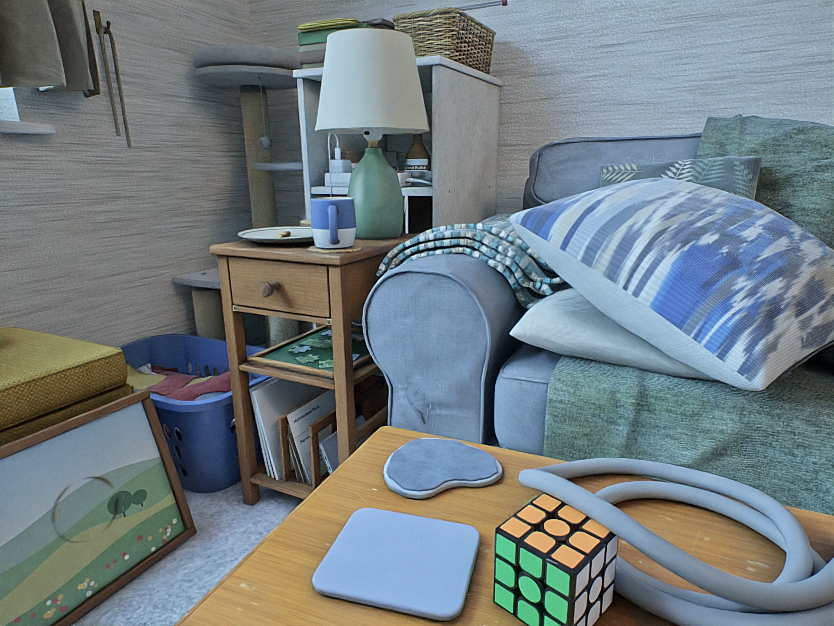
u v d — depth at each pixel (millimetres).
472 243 983
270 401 1220
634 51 1416
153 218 1668
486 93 1479
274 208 1864
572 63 1487
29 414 969
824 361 770
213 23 1789
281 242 1060
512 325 955
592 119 1498
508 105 1590
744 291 633
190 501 1273
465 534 408
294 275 1025
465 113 1369
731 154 1097
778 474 678
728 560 394
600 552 323
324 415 1181
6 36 1229
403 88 1061
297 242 1071
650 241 683
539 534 333
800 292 654
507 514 443
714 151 1108
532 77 1542
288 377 1100
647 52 1403
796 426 666
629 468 492
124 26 1531
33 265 1389
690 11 1344
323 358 1174
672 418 718
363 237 1166
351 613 348
